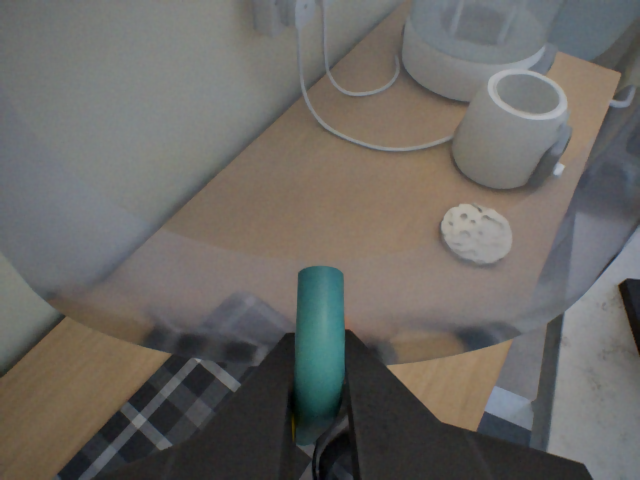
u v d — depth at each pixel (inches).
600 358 18.61
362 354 4.19
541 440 17.38
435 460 2.80
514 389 51.21
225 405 3.51
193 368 18.12
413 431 3.08
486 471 2.69
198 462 2.90
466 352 18.98
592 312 19.83
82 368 18.12
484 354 18.95
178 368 18.11
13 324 18.19
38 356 18.34
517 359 53.28
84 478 15.75
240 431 3.18
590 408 17.42
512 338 19.42
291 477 3.54
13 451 16.29
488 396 17.96
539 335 55.12
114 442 16.45
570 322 19.52
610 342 19.03
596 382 18.02
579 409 17.39
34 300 18.55
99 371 18.07
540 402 18.80
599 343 18.99
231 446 3.03
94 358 18.37
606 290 20.50
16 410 17.11
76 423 16.91
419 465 2.77
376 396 3.52
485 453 2.83
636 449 16.60
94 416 17.07
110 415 17.11
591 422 17.12
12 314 17.89
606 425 17.07
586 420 17.16
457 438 2.99
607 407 17.46
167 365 18.16
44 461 16.13
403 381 18.20
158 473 2.82
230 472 2.79
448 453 2.85
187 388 17.66
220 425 3.26
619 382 18.04
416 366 18.57
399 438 3.02
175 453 2.99
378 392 3.57
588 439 16.76
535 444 17.76
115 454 16.22
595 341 19.04
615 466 16.25
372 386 3.66
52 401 17.34
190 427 16.83
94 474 15.83
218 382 17.83
